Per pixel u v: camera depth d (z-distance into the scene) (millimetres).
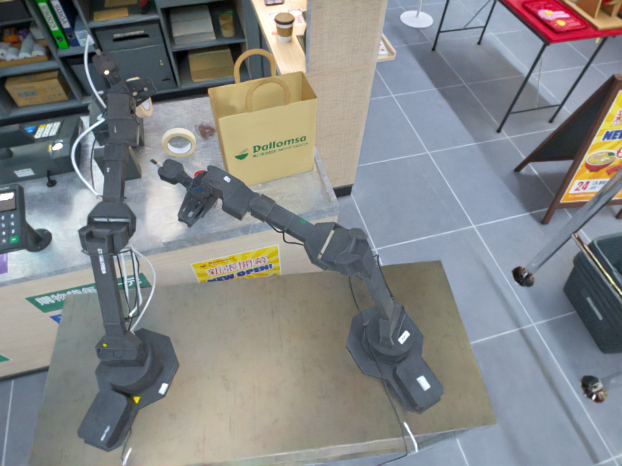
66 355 1063
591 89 3079
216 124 1178
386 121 2801
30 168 1276
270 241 1317
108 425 920
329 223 847
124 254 1160
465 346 1100
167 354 1063
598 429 1686
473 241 2235
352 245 801
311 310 1153
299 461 1486
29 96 2608
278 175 1325
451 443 1651
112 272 856
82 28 2367
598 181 2127
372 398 1018
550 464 1608
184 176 884
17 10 2119
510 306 2012
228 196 809
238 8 2687
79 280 1206
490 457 1622
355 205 2366
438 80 3091
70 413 981
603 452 1634
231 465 1464
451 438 1211
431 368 1064
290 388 1028
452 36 3468
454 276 2106
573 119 2029
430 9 3735
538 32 2185
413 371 1006
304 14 1660
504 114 2875
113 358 925
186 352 1076
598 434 1674
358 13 1466
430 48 3349
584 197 2199
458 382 1044
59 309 1307
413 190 2441
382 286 888
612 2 2134
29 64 2433
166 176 871
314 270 1575
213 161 1380
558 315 1988
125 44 2465
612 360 1859
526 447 1644
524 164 2458
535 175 2535
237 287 1190
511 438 1664
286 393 1021
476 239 2243
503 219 2330
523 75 3162
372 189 2439
